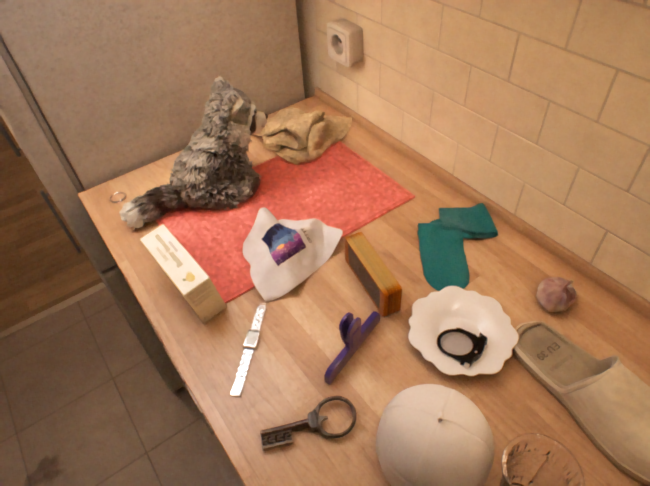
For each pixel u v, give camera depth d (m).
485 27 0.728
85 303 1.976
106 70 0.920
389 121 1.034
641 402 0.570
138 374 1.736
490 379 0.670
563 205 0.764
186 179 0.891
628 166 0.646
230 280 0.816
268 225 0.809
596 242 0.744
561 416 0.629
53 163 0.960
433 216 0.902
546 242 0.821
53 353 1.817
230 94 0.829
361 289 0.792
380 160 1.030
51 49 0.846
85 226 1.081
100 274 1.197
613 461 0.582
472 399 0.652
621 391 0.572
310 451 0.616
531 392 0.654
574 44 0.629
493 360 0.667
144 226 0.927
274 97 1.185
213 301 0.745
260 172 1.017
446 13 0.776
